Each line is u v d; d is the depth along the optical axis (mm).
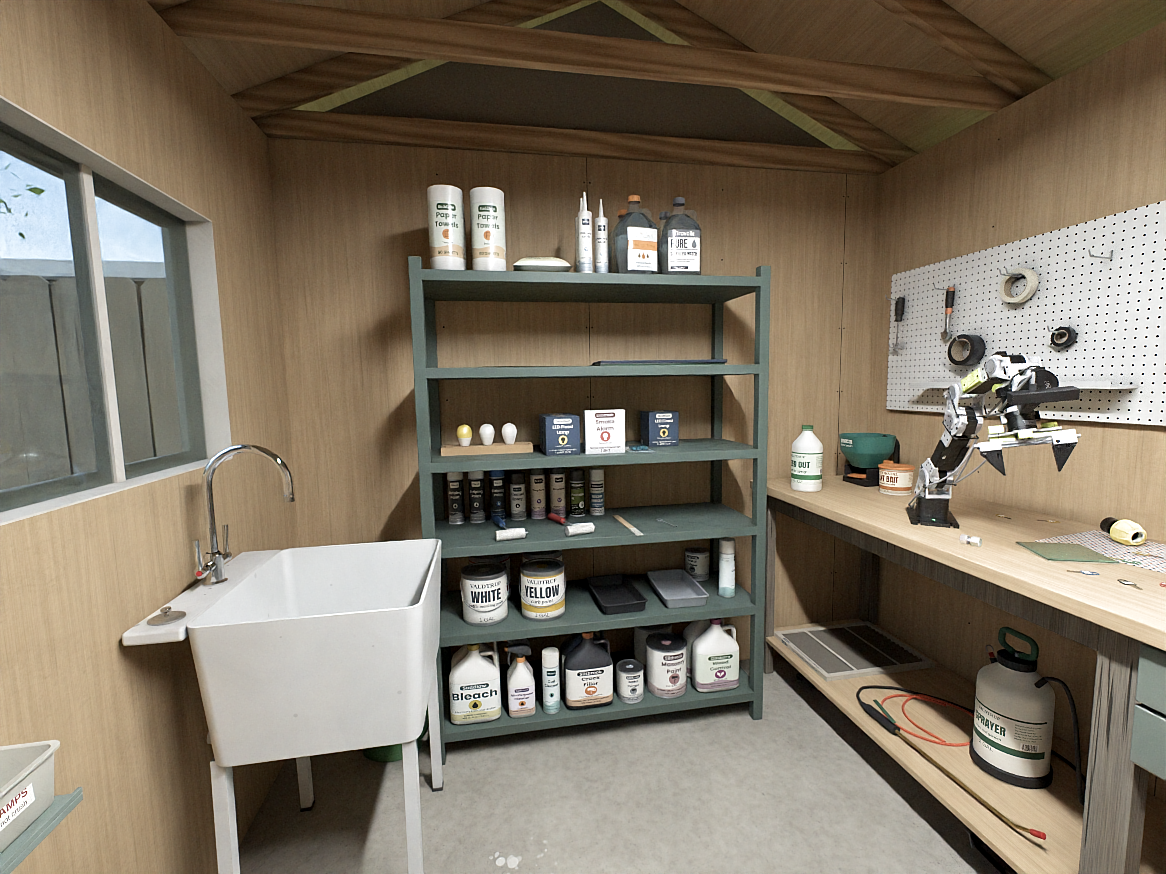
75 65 1053
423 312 1751
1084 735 1684
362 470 2181
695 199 2328
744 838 1585
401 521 2231
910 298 2277
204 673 1142
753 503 2069
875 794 1745
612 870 1489
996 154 1902
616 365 1982
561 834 1610
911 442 2334
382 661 1210
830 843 1563
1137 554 1357
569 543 1917
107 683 1078
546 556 2159
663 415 2139
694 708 2079
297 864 1524
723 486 2489
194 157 1479
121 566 1131
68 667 982
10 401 2015
